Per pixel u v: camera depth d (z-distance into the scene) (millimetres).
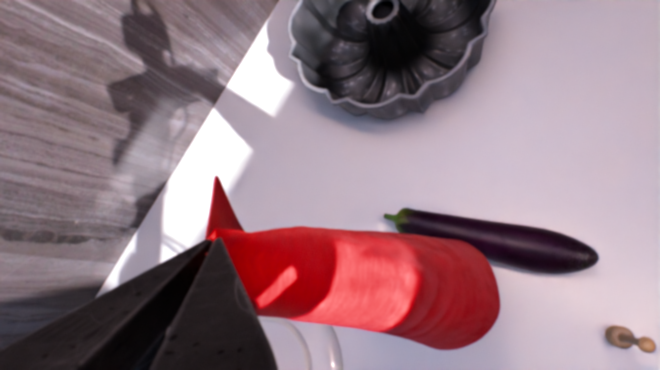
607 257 453
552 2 546
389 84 590
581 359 439
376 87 600
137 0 541
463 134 545
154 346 92
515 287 478
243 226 634
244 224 634
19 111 494
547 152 502
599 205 469
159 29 581
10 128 495
